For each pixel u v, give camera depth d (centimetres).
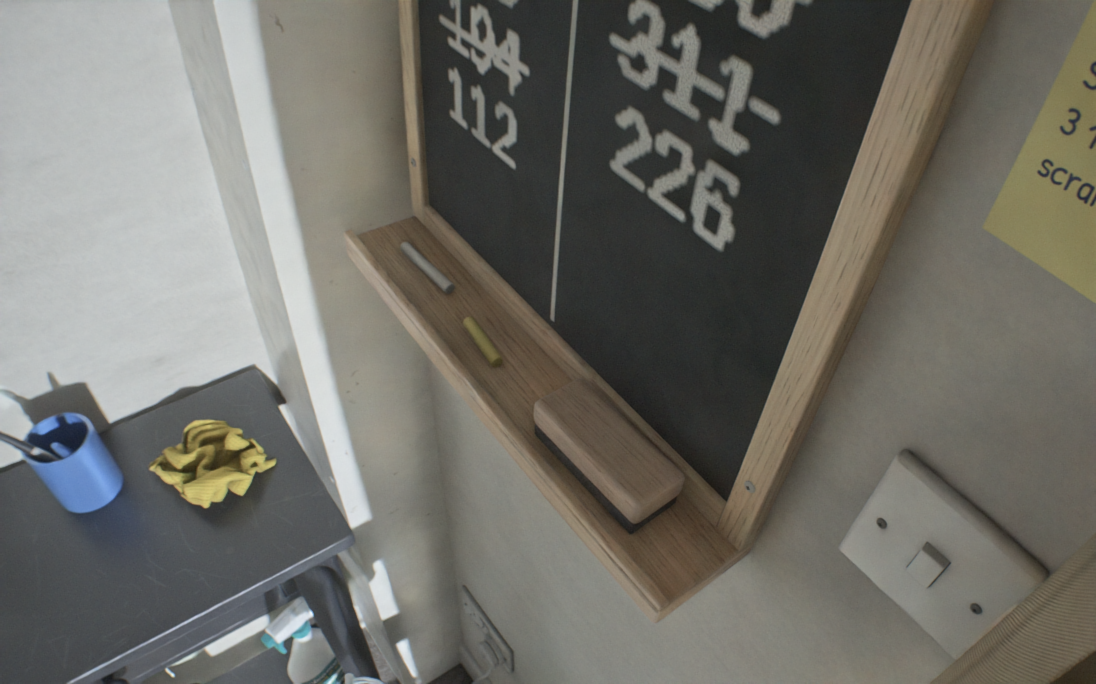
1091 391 24.9
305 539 74.8
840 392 35.1
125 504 73.8
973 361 28.5
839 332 31.5
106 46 58.2
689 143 34.6
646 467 44.2
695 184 35.5
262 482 78.8
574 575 74.5
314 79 54.3
